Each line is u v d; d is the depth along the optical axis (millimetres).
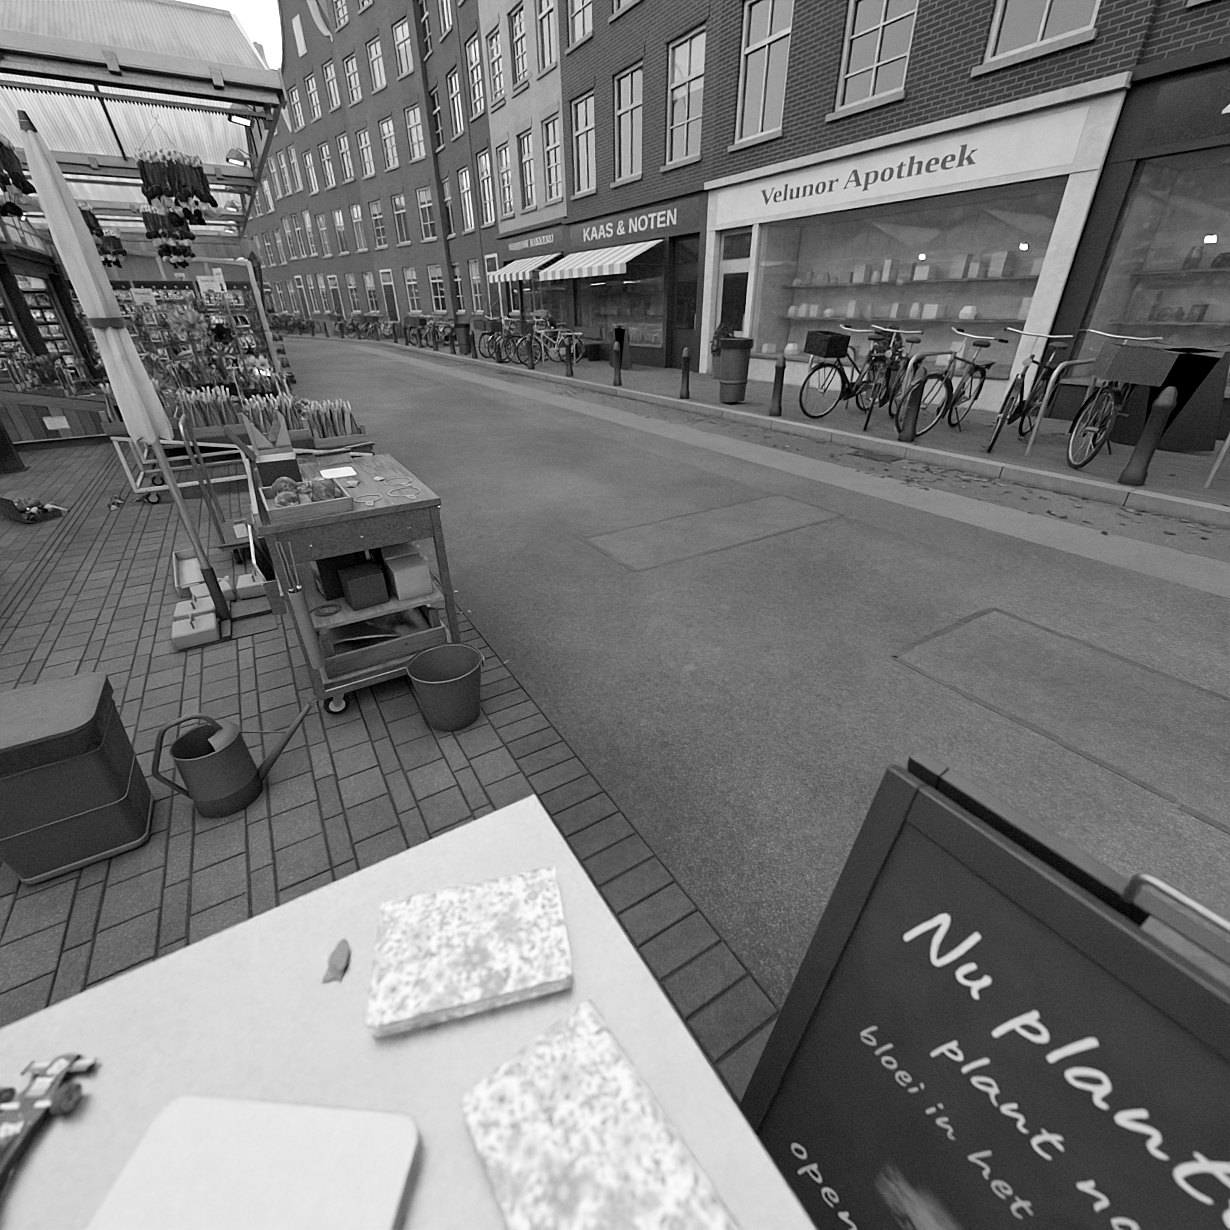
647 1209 445
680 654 2777
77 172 5511
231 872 1731
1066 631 2929
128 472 4822
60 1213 463
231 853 1790
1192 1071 508
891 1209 766
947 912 681
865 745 2193
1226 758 2108
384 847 1804
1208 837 1802
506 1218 442
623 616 3122
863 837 761
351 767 2119
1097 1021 564
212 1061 555
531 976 601
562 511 4724
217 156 5864
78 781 1625
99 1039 573
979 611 3124
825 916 820
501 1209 462
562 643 2879
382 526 2134
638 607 3212
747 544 4033
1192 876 1681
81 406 7092
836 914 804
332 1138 484
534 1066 530
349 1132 487
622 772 2080
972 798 687
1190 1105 510
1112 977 552
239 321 9558
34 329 7988
